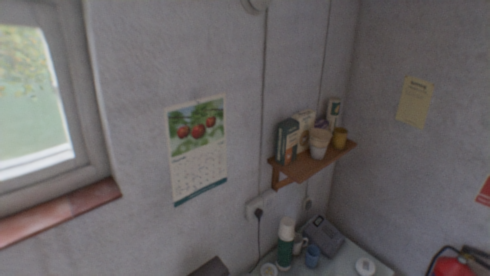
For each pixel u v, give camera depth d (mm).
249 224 1350
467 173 1195
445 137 1231
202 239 1150
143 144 829
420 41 1214
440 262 1277
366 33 1412
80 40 693
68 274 784
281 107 1226
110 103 724
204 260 1203
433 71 1204
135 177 846
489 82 1070
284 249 1392
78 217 755
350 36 1427
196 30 827
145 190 885
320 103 1436
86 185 830
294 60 1182
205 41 860
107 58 682
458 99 1152
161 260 1029
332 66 1400
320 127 1358
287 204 1541
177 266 1099
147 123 816
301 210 1681
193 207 1055
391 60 1347
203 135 974
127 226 880
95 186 827
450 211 1289
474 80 1097
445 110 1204
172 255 1061
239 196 1226
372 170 1587
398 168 1459
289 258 1425
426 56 1211
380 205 1600
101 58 671
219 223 1191
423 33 1195
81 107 752
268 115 1183
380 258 1684
